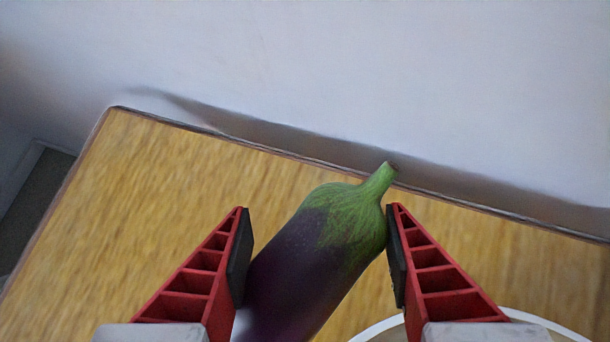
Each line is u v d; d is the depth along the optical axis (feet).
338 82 1.088
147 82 1.590
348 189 0.432
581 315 1.057
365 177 1.286
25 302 1.303
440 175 1.445
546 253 1.121
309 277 0.412
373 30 0.845
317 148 1.622
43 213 4.097
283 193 1.303
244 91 1.352
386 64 0.939
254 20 0.957
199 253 0.412
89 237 1.351
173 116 1.890
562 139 0.981
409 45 0.850
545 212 1.433
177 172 1.390
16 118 3.502
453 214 1.197
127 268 1.291
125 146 1.461
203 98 1.542
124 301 1.254
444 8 0.726
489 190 1.420
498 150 1.135
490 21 0.718
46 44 1.587
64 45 1.530
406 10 0.761
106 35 1.320
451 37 0.787
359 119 1.251
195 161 1.395
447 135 1.154
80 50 1.521
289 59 1.065
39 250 1.362
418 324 0.336
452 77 0.901
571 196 1.248
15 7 1.365
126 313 1.239
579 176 1.118
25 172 4.236
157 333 0.311
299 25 0.915
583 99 0.825
